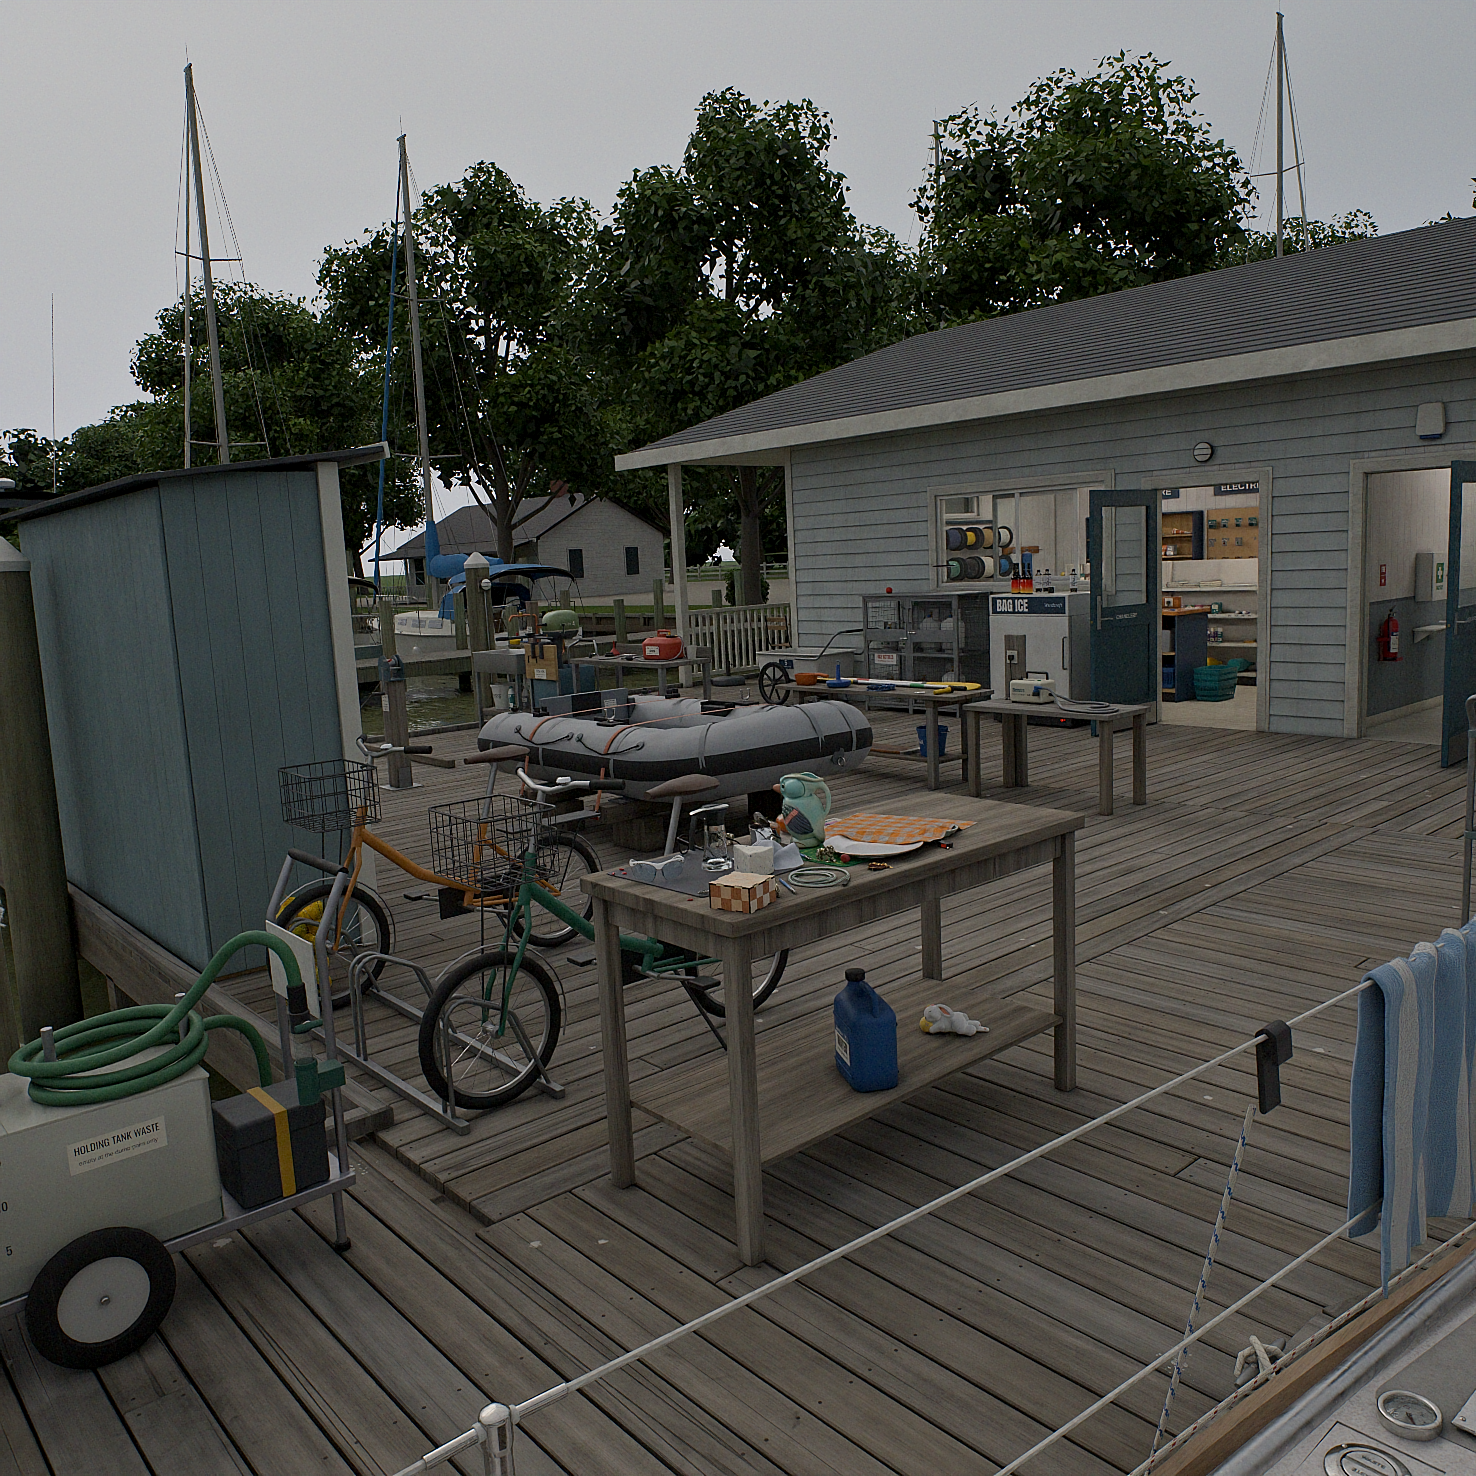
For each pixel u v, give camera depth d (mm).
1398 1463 1454
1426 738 9518
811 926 2937
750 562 36454
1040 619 10962
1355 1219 1428
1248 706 11768
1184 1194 3098
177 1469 2294
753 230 33683
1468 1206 1539
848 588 13647
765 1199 3181
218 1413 2452
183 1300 2847
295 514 5189
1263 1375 1472
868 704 12854
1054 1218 3021
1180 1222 2970
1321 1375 1576
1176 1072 3812
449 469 47755
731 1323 2668
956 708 11965
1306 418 9649
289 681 5230
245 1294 2861
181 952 5397
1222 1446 1463
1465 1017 1549
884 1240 2962
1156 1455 1355
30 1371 2605
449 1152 3531
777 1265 2882
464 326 43079
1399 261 11669
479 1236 3078
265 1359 2645
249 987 5048
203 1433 2390
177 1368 2597
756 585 36602
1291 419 9739
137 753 5505
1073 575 10994
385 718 9546
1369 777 8173
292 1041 4270
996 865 3405
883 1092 3232
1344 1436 1513
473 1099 3736
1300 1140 3340
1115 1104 3616
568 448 44115
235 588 5050
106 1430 2411
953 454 12304
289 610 5206
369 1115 3671
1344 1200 3026
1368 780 8056
